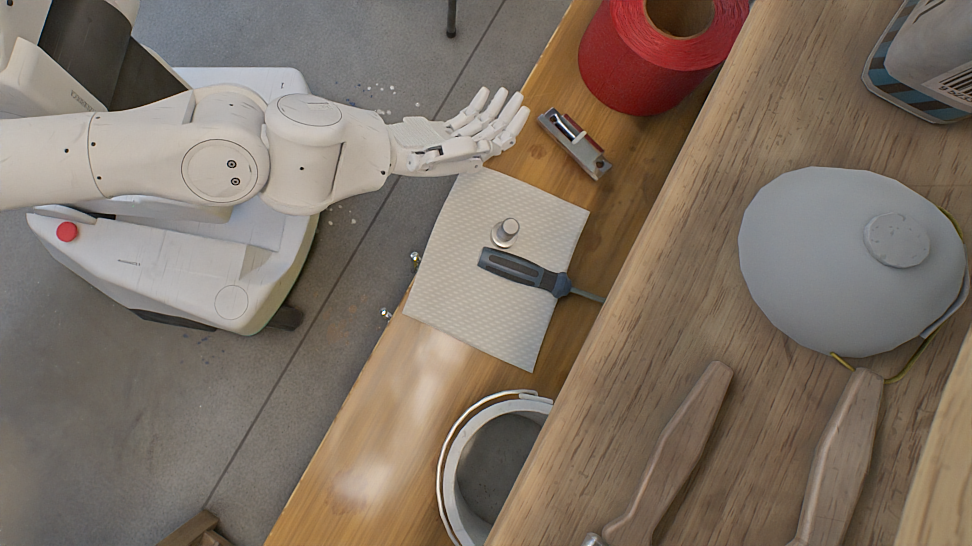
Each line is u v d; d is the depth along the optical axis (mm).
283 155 613
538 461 409
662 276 434
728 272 433
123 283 1345
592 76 831
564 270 802
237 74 1446
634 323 427
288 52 1870
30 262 1744
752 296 429
